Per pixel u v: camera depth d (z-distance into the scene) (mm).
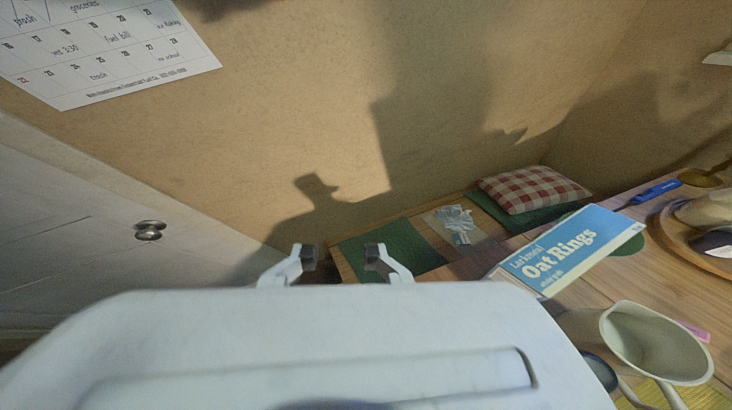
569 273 265
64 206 501
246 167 583
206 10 338
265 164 596
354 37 433
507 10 494
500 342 89
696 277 460
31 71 322
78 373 68
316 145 604
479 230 937
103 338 77
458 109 680
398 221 1015
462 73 583
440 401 69
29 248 554
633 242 481
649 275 477
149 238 595
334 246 1015
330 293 103
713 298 431
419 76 547
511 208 864
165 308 89
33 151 392
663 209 537
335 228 998
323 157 647
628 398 321
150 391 67
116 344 76
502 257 562
